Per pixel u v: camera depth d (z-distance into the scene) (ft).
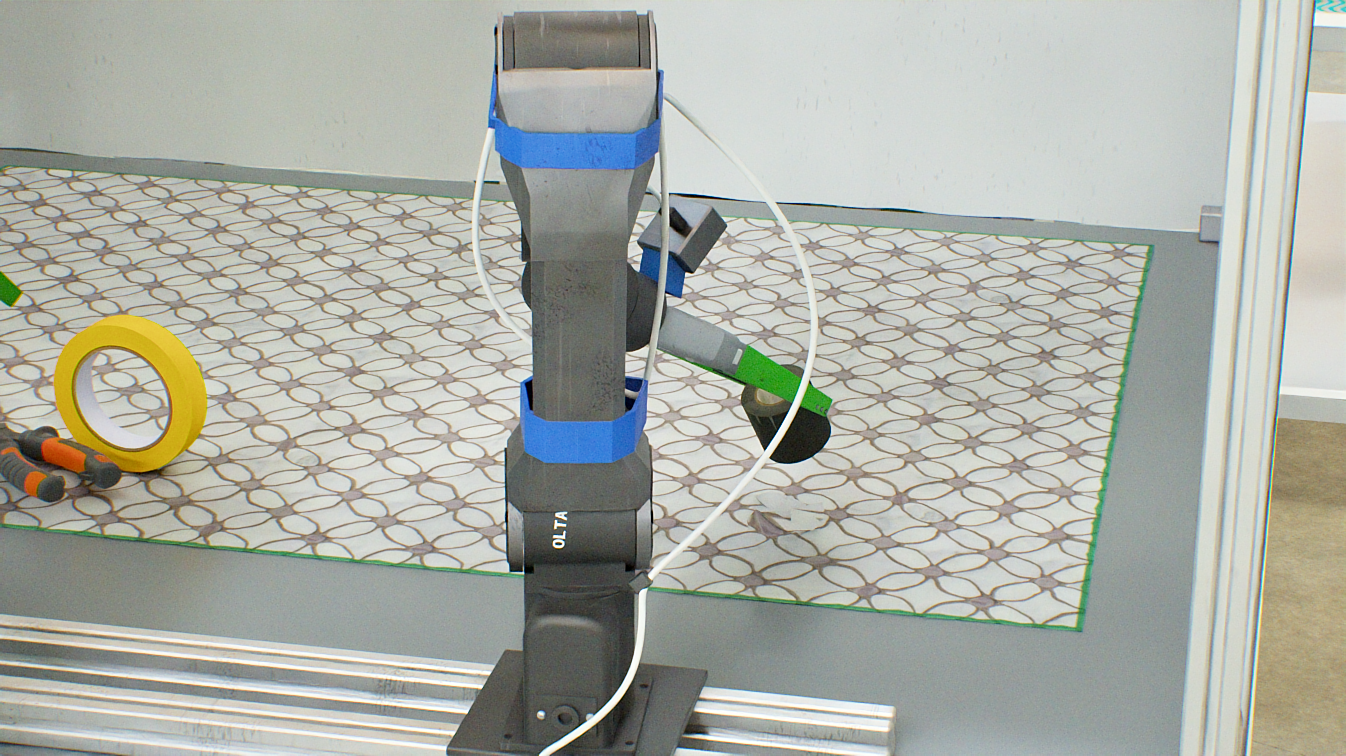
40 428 6.827
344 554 6.348
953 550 6.376
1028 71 8.461
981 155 8.570
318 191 8.848
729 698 5.513
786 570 6.275
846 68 8.573
